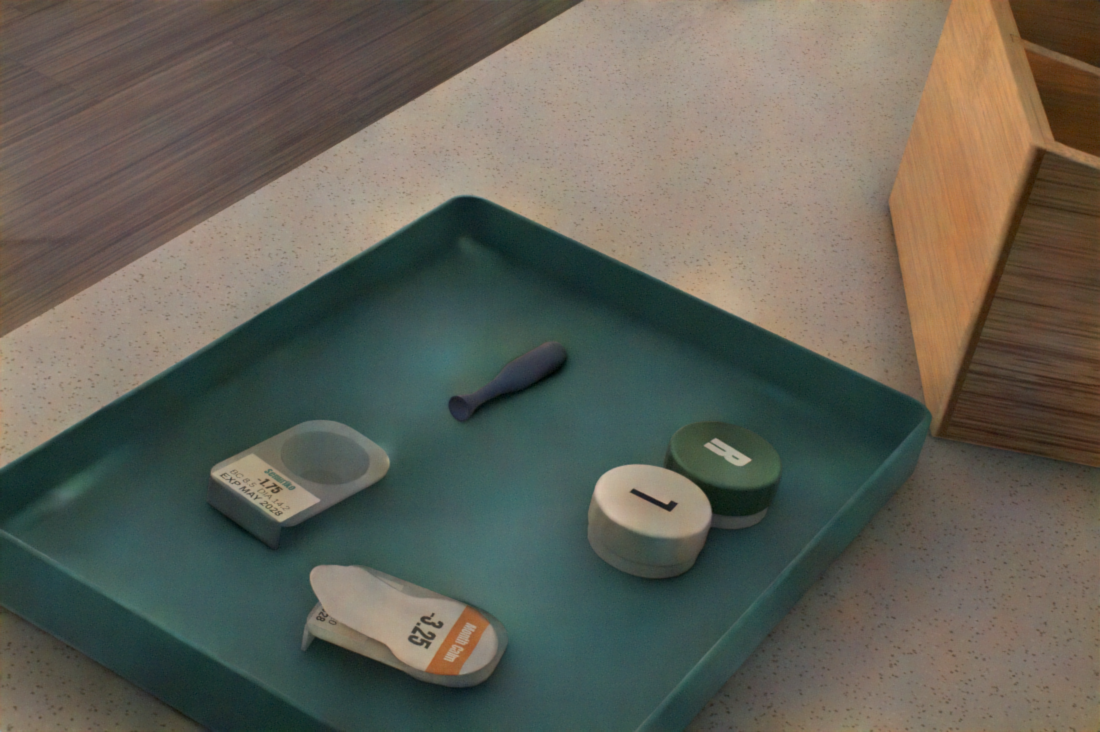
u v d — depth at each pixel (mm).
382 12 2650
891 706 533
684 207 730
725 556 565
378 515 552
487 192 714
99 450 543
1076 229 599
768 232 726
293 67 2482
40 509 528
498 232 665
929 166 704
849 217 746
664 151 762
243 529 537
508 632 523
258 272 646
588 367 628
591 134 763
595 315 653
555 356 618
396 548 542
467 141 741
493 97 773
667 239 709
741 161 767
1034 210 597
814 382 626
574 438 597
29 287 2006
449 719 494
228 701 473
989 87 645
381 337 622
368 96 2456
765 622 533
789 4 894
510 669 512
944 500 612
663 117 785
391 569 535
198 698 478
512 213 659
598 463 589
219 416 575
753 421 621
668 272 691
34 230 2090
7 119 2259
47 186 2162
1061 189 593
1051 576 591
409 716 493
